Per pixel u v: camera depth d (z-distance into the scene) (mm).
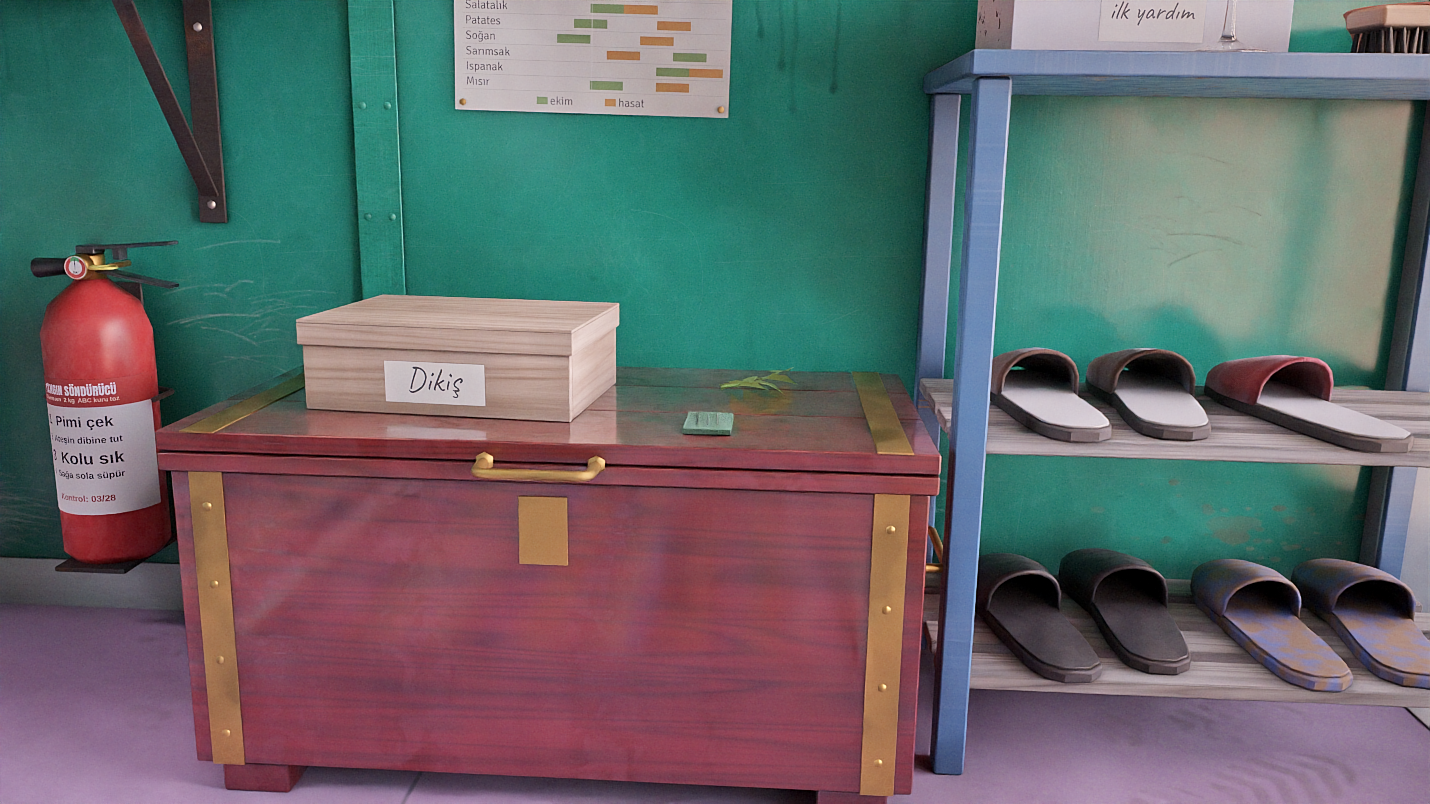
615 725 953
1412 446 954
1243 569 1139
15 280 1306
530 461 901
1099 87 1034
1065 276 1230
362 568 937
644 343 1276
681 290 1260
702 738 951
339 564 938
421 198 1257
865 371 1265
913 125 1206
